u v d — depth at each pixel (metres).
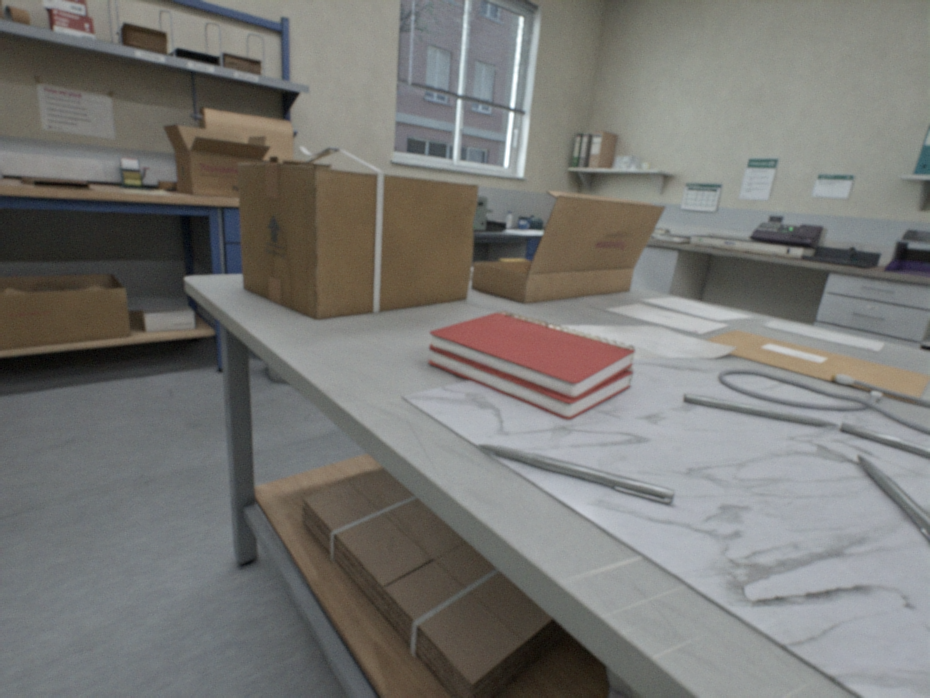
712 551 0.356
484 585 0.968
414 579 0.967
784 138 3.651
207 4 2.671
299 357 0.680
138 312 2.775
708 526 0.385
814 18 3.427
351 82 3.322
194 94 2.615
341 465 1.468
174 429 2.001
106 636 1.100
